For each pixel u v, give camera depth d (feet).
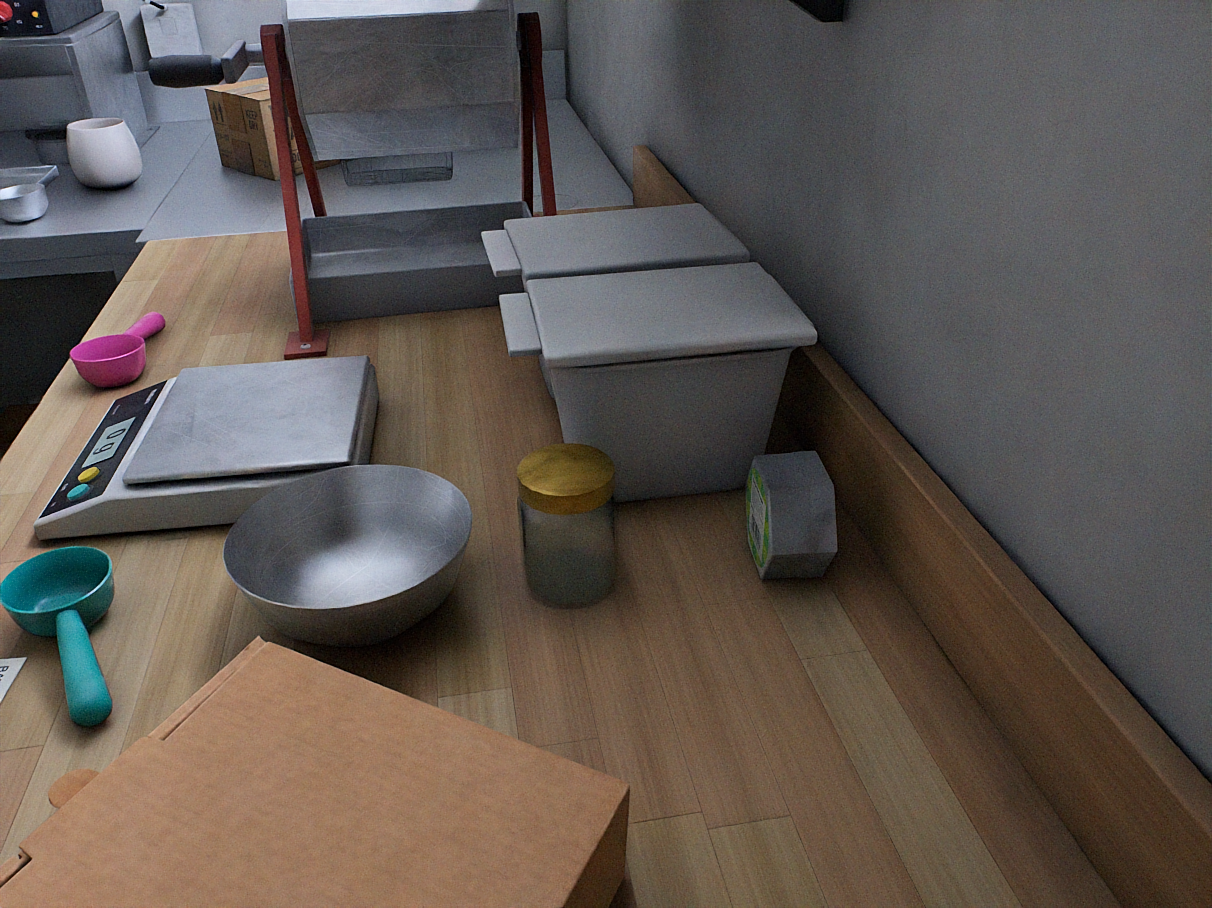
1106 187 1.407
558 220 2.832
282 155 3.135
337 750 1.430
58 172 5.129
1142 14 1.302
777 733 1.740
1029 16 1.541
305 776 1.389
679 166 3.817
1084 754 1.487
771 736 1.734
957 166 1.798
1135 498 1.418
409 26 2.958
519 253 2.605
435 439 2.658
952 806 1.599
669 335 2.130
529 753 1.433
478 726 1.474
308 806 1.347
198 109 6.100
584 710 1.797
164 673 1.906
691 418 2.240
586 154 5.213
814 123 2.439
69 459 2.612
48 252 4.287
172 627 2.022
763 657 1.905
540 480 1.942
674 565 2.160
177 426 2.438
